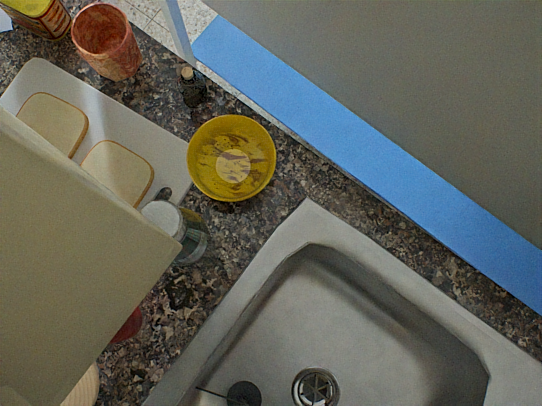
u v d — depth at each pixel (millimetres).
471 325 752
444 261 772
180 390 743
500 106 668
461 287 765
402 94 810
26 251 136
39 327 181
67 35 844
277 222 786
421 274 769
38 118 795
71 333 219
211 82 826
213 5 1014
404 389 888
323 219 782
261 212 789
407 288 763
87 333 241
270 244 776
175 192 784
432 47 661
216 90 824
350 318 910
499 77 622
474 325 752
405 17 647
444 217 1460
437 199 1469
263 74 1542
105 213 166
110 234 183
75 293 191
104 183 775
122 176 777
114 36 828
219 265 776
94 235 170
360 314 910
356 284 895
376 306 902
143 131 801
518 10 518
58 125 792
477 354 747
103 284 214
